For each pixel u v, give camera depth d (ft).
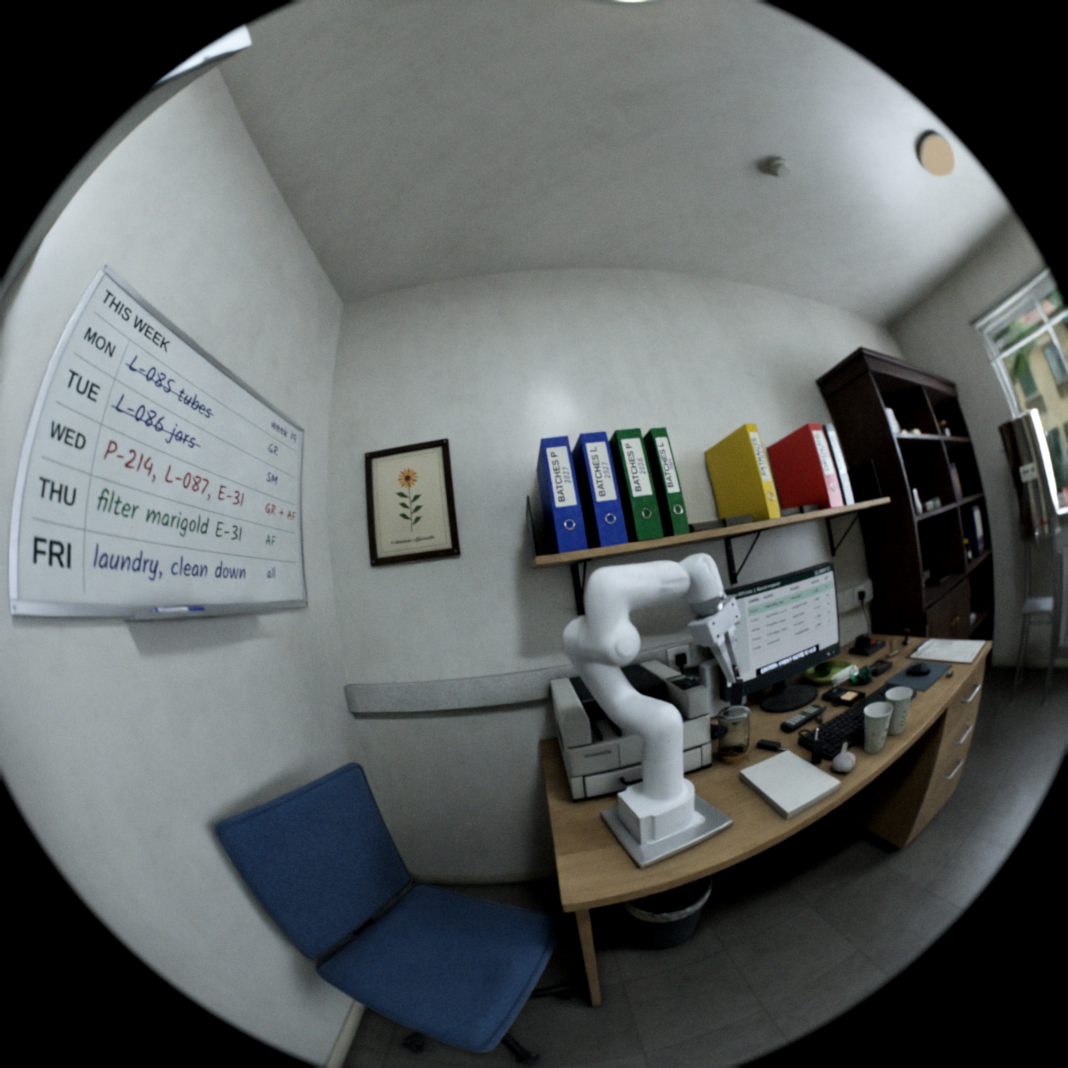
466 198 3.063
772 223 3.174
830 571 3.142
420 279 4.364
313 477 3.637
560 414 4.169
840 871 1.543
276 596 2.634
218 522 1.998
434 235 3.583
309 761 2.441
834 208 2.395
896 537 3.299
